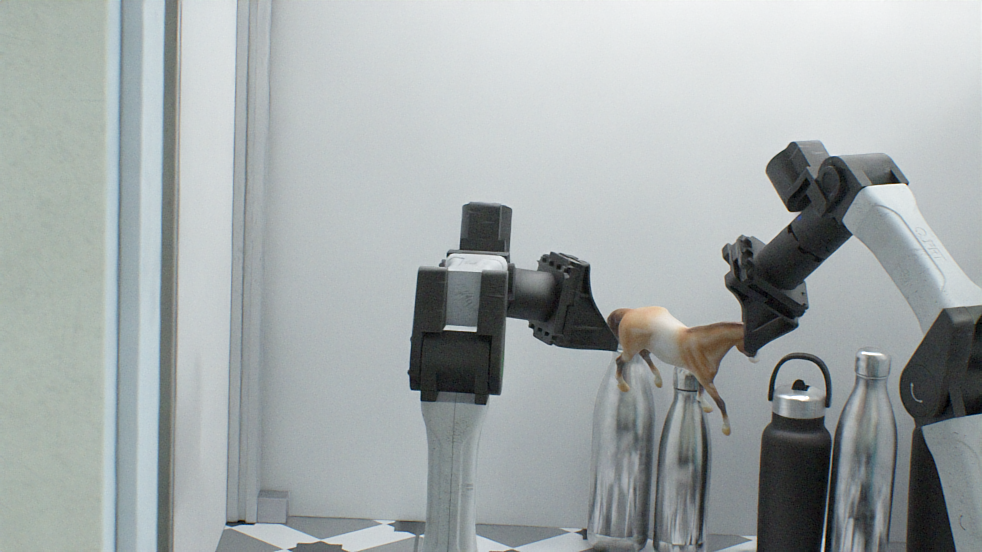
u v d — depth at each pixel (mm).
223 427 3221
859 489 3127
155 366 1225
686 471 3189
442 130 3234
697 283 3274
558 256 2826
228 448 3286
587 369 3300
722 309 3282
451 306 2512
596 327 2852
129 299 1100
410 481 3335
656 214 3255
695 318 3284
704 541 3228
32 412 1002
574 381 3304
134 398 1109
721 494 3335
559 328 2802
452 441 2472
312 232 3264
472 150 3239
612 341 2866
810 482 3163
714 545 3301
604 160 3241
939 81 3216
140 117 1083
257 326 3250
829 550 3165
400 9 3201
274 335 3294
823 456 3165
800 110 3225
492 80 3220
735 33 3205
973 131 3229
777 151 3237
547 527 3345
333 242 3266
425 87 3222
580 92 3222
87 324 1000
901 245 2588
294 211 3258
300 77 3221
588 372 3301
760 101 3223
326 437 3323
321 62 3216
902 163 3239
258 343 3255
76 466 1012
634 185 3247
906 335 3287
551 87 3221
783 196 2739
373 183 3249
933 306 2545
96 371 1006
